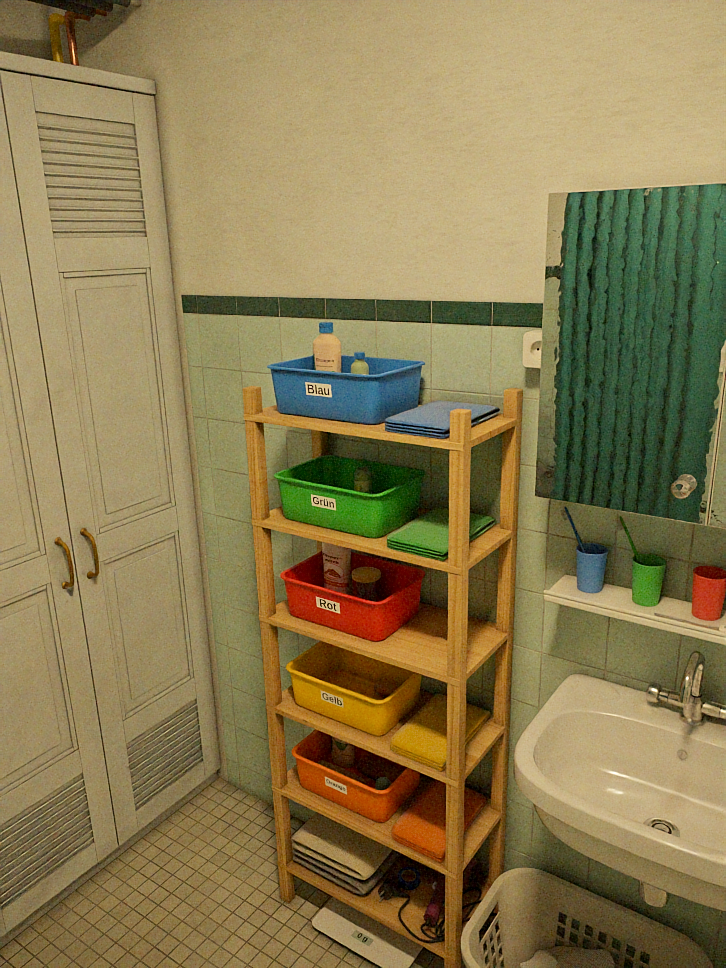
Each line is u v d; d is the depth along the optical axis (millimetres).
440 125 1624
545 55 1468
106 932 2134
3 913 2058
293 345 2004
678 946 1776
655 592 1554
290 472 1870
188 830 2499
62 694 2114
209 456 2304
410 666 1695
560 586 1666
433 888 2033
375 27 1648
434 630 1839
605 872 1891
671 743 1566
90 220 1949
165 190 2125
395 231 1753
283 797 2102
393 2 1610
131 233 2064
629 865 1354
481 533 1712
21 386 1863
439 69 1593
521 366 1658
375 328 1846
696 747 1538
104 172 1968
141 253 2091
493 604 1866
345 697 1885
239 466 2242
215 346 2166
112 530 2157
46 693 2066
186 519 2385
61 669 2091
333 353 1795
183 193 2090
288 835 2152
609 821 1325
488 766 2012
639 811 1536
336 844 2104
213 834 2479
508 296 1640
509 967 1973
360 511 1700
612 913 1860
